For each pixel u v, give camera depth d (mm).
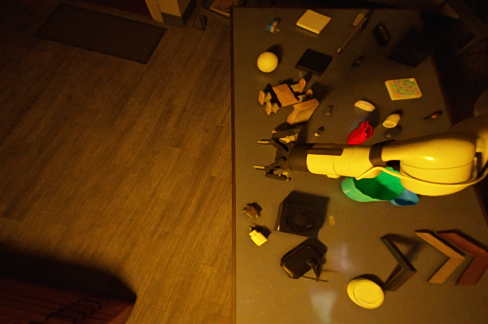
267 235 902
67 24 2243
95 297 1388
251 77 1137
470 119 352
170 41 2255
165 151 1903
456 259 890
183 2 2169
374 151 331
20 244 1642
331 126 1071
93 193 1769
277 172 987
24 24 2227
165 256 1651
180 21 2254
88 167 1831
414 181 305
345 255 893
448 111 1120
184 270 1628
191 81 2130
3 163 1812
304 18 1239
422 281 879
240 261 868
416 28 1274
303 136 1049
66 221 1699
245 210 900
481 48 2389
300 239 903
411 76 1176
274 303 832
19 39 2172
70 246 1649
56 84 2048
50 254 1629
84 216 1714
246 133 1041
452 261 888
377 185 986
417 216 955
